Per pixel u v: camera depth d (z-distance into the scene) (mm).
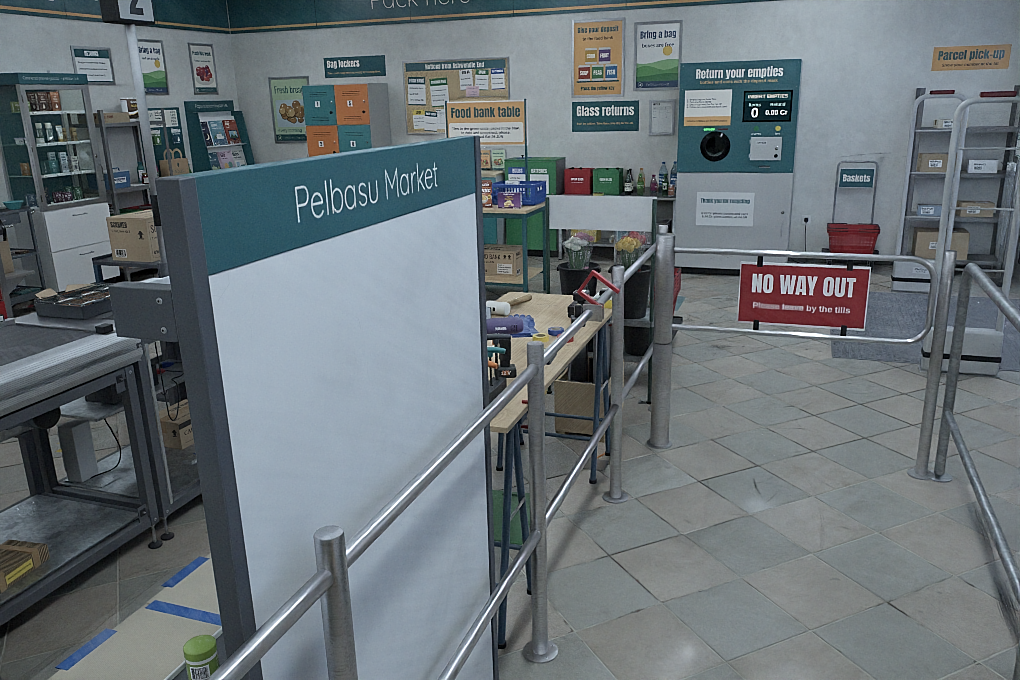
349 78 9115
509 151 8723
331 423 1380
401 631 1704
